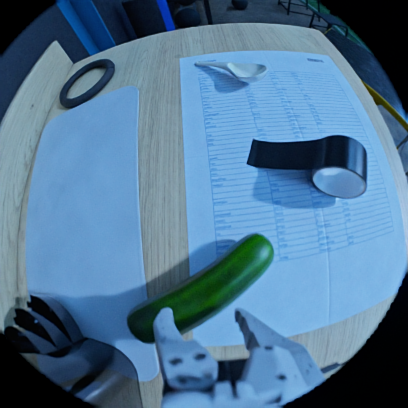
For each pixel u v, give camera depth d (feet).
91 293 0.690
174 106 0.905
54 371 0.295
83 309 0.673
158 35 1.201
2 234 0.754
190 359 0.201
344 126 0.711
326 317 0.505
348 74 0.800
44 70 1.028
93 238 0.763
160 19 2.257
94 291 0.691
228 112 0.837
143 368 0.556
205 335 0.581
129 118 0.924
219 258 0.565
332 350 0.443
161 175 0.801
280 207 0.673
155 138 0.865
